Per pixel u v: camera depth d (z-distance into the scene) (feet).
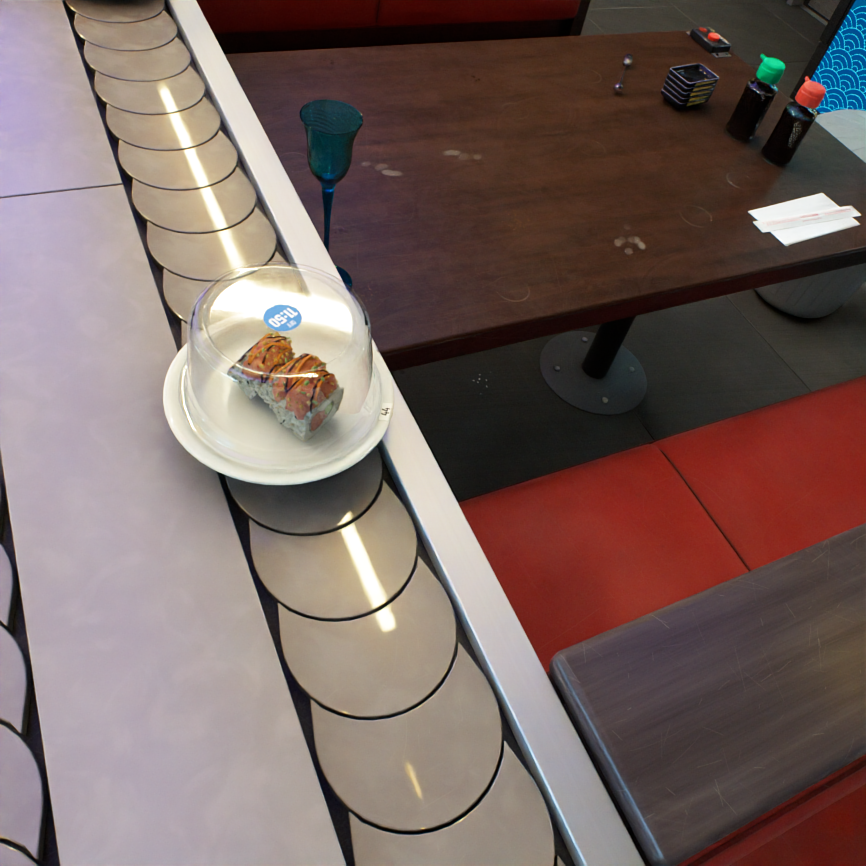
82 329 1.694
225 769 1.195
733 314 7.687
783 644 1.434
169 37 2.546
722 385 7.015
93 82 2.367
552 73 5.023
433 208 3.899
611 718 1.292
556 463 6.130
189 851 1.121
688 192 4.394
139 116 2.243
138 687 1.249
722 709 1.334
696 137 4.810
